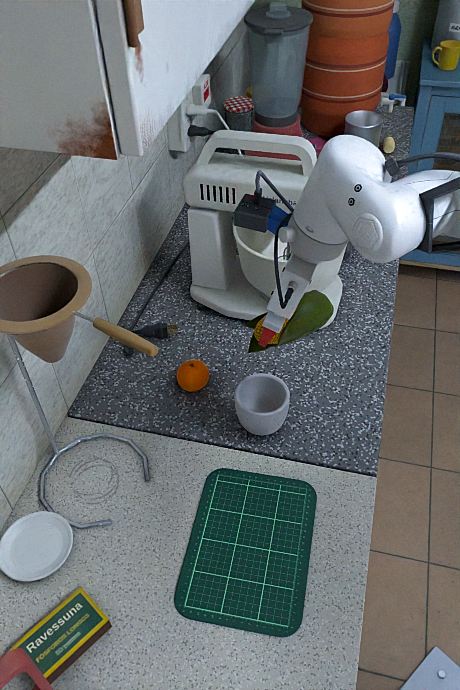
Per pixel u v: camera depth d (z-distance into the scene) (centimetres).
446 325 244.1
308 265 74.6
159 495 95.2
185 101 130.3
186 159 150.2
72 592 84.7
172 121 131.8
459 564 174.2
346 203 63.9
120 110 41.8
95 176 103.7
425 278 265.4
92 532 91.1
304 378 111.5
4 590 85.2
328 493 94.5
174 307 126.6
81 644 77.3
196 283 125.7
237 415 100.7
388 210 60.6
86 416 106.8
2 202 79.2
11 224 81.9
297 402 107.6
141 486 96.4
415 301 254.9
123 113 41.9
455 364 229.1
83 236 102.8
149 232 133.0
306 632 80.0
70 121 43.2
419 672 153.4
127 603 83.4
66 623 79.2
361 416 104.9
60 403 104.2
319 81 166.3
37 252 89.3
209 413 106.4
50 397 100.4
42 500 94.3
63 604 80.9
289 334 85.3
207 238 116.7
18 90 42.5
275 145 102.5
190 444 101.9
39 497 95.6
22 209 83.8
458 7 201.9
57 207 92.9
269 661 77.6
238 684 75.8
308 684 75.6
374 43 159.4
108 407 108.1
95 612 80.1
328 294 123.1
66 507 94.2
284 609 81.9
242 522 91.2
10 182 80.2
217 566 86.5
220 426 104.3
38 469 99.3
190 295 129.2
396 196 61.5
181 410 107.1
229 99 170.2
